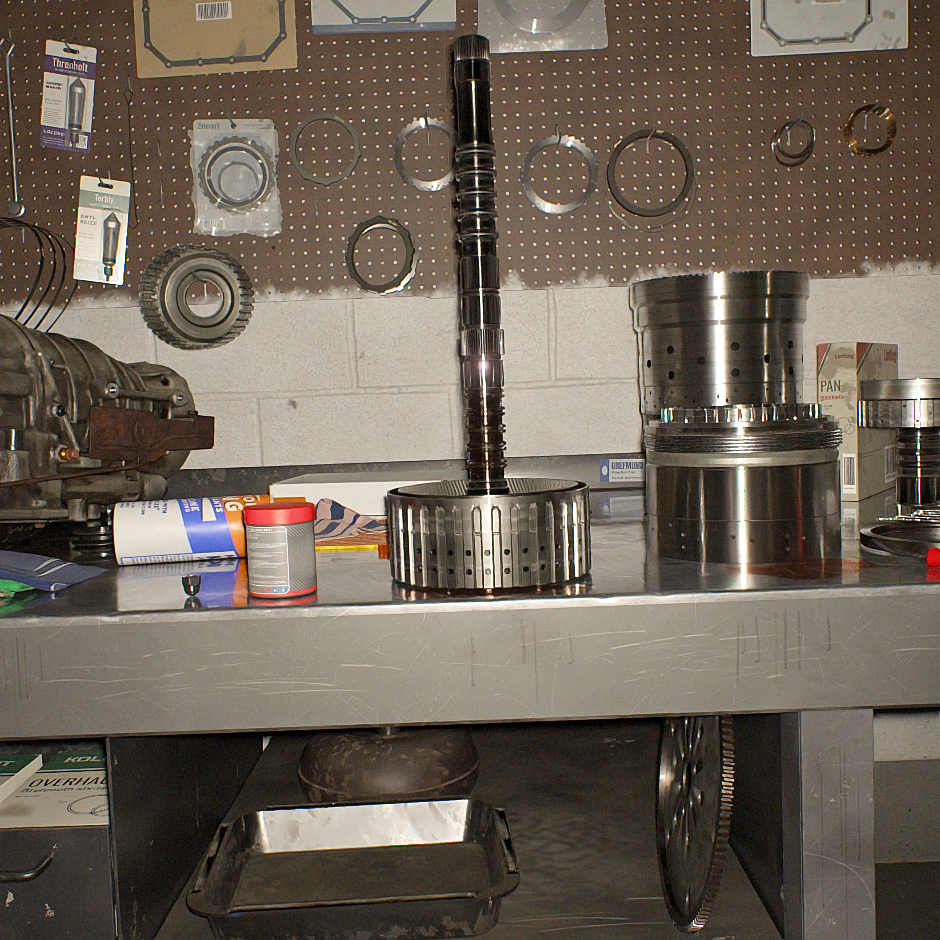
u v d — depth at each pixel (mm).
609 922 1229
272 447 2147
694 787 1192
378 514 1840
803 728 1081
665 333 1577
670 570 1192
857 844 1089
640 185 2080
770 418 1226
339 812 1446
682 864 1210
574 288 2098
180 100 2069
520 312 2129
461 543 1105
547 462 2136
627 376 2136
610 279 2093
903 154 2075
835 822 1087
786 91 2098
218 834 1369
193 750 1432
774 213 2083
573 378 2137
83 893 1126
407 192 2081
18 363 1596
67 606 1113
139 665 1071
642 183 2080
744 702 1073
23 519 1539
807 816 1087
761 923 1214
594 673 1071
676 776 1285
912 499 1571
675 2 2056
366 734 1641
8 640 1069
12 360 1589
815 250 2088
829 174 2078
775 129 2076
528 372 2136
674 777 1295
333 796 1532
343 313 2129
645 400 1639
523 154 2076
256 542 1112
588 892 1304
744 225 2085
